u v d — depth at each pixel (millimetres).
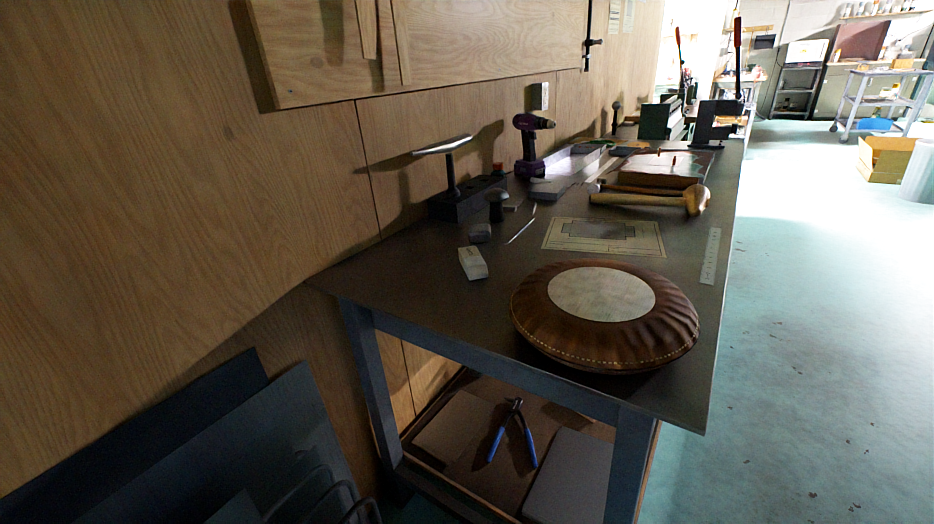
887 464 1286
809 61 6495
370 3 811
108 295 591
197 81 632
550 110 1815
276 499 813
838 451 1338
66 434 581
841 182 3792
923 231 2754
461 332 663
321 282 857
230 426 780
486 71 1281
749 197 3595
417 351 1297
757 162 4624
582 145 1903
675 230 976
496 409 1355
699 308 678
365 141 943
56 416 568
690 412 486
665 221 1031
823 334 1870
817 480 1255
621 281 661
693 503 1218
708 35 4938
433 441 1244
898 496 1195
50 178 516
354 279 860
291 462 834
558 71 1805
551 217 1113
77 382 580
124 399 634
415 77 1015
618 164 1446
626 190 1242
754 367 1710
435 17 1033
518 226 1069
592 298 620
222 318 740
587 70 2033
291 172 799
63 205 531
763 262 2518
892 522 1133
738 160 1521
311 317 912
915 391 1538
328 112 844
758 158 4780
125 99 563
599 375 553
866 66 5192
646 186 1308
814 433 1405
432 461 1192
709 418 1491
